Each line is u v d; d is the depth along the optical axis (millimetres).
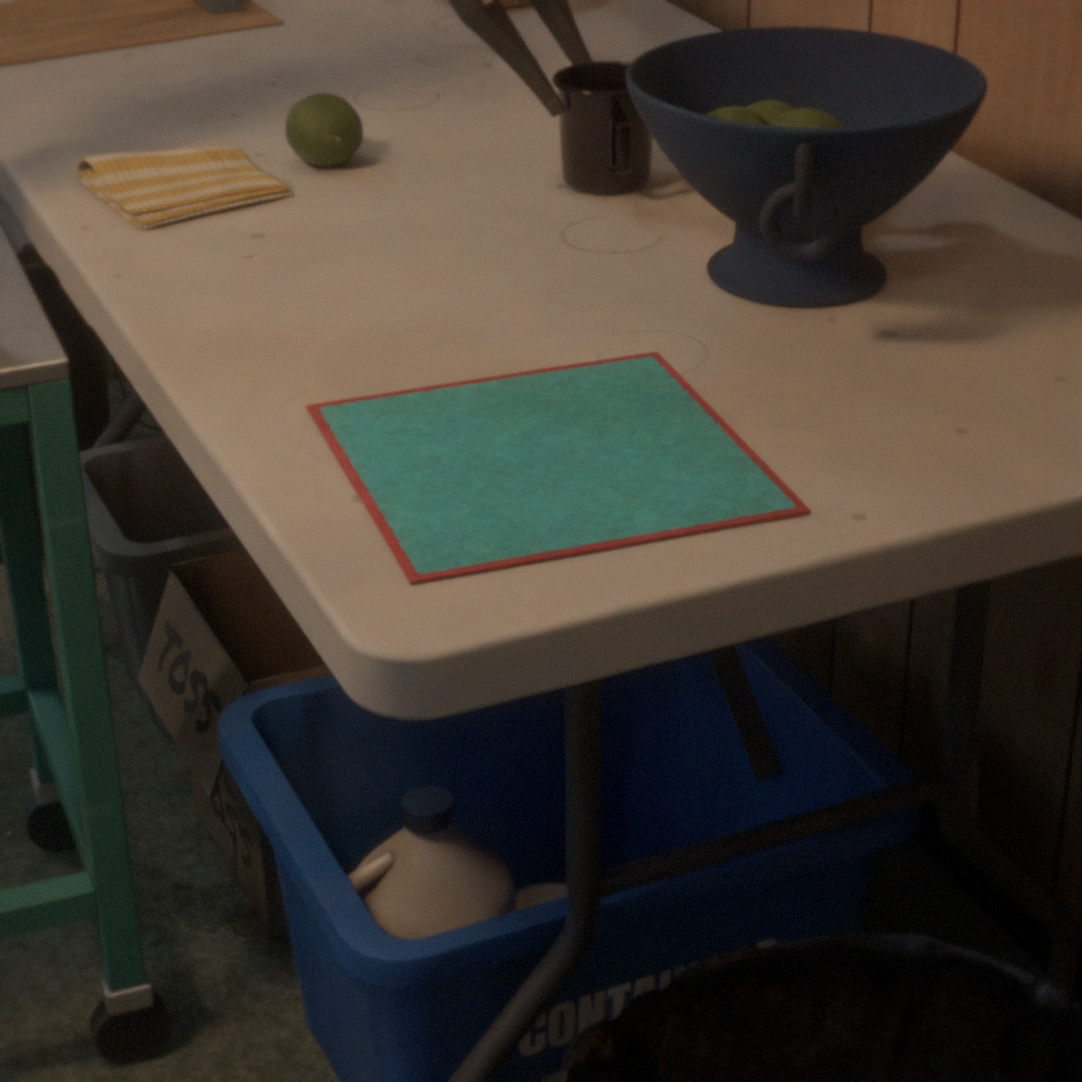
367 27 2289
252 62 2185
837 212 1499
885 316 1611
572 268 1698
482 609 1251
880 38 1697
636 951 1744
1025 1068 1461
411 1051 1704
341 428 1451
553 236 1758
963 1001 1480
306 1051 2015
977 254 1716
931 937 1475
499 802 2068
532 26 2285
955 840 1740
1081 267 1691
